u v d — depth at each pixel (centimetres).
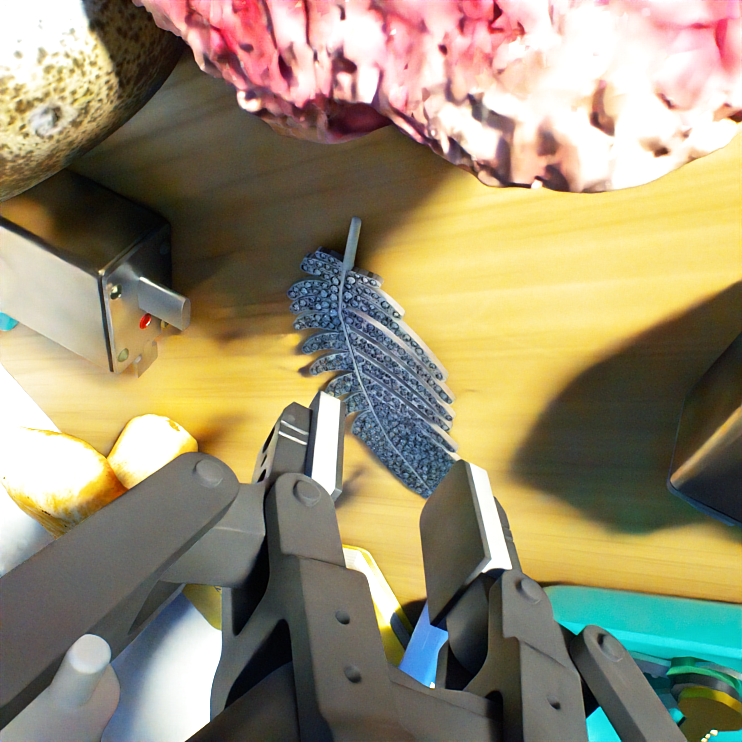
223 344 23.3
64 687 8.1
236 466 28.8
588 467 19.6
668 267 14.5
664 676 23.8
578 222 14.7
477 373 19.0
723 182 12.8
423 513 18.1
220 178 18.3
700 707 22.6
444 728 10.0
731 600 20.8
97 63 11.1
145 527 10.1
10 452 24.1
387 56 7.0
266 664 11.0
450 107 6.7
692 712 23.0
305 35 7.6
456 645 14.1
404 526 26.1
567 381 17.8
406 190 16.0
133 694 39.5
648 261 14.6
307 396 23.2
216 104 16.7
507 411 19.5
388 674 9.5
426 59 6.6
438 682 13.8
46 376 30.9
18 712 7.8
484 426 20.3
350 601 10.3
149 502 10.5
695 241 13.8
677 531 19.8
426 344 19.1
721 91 5.8
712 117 6.0
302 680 9.1
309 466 13.9
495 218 15.5
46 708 8.1
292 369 22.6
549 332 17.0
